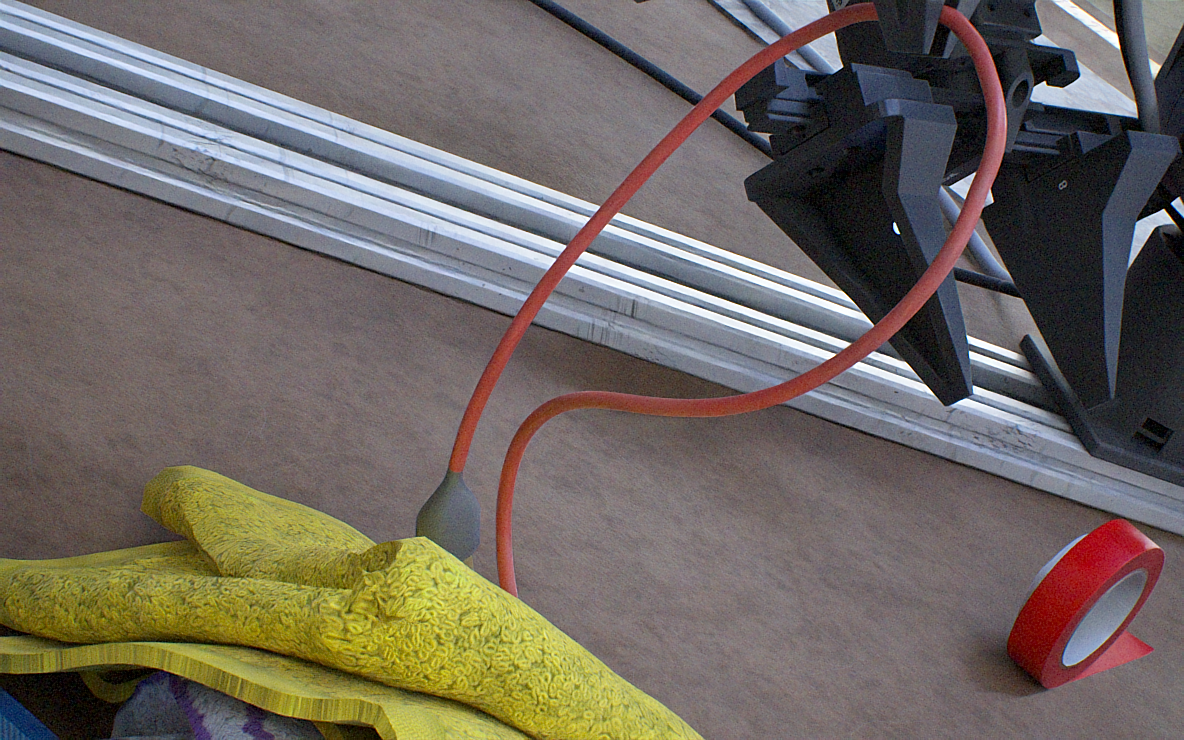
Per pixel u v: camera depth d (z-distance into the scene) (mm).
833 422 836
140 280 700
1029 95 768
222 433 652
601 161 939
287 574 516
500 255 777
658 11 1126
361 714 444
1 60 726
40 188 719
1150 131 836
